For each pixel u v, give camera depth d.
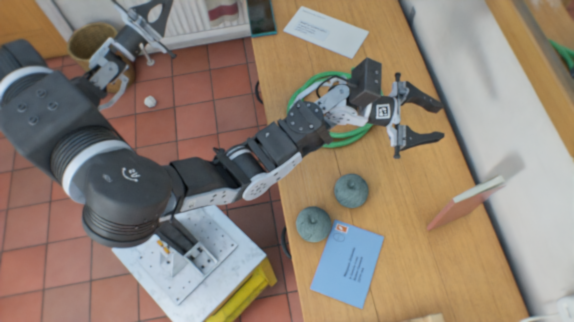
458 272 0.839
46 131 0.510
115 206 0.477
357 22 1.150
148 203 0.494
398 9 1.166
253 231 1.722
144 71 2.122
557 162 0.668
